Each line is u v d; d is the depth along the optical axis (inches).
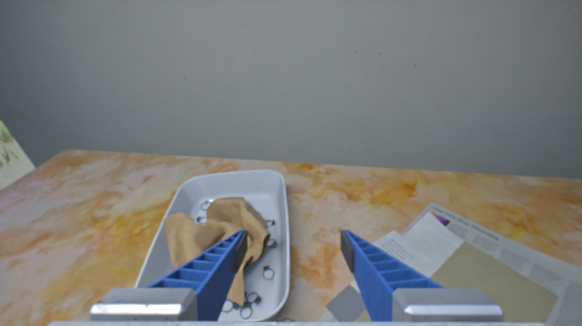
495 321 2.98
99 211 26.53
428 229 21.25
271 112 38.34
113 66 39.82
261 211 24.33
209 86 38.21
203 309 3.81
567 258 18.66
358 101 34.76
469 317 2.98
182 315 3.06
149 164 32.68
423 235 21.02
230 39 33.96
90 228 24.75
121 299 3.19
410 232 21.23
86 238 23.79
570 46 27.05
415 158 37.42
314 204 24.90
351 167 28.95
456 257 19.35
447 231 21.06
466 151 35.30
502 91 30.56
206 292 3.94
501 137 33.36
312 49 32.50
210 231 19.66
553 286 17.19
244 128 40.81
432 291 3.32
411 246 20.36
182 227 19.54
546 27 26.64
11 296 19.78
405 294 3.26
